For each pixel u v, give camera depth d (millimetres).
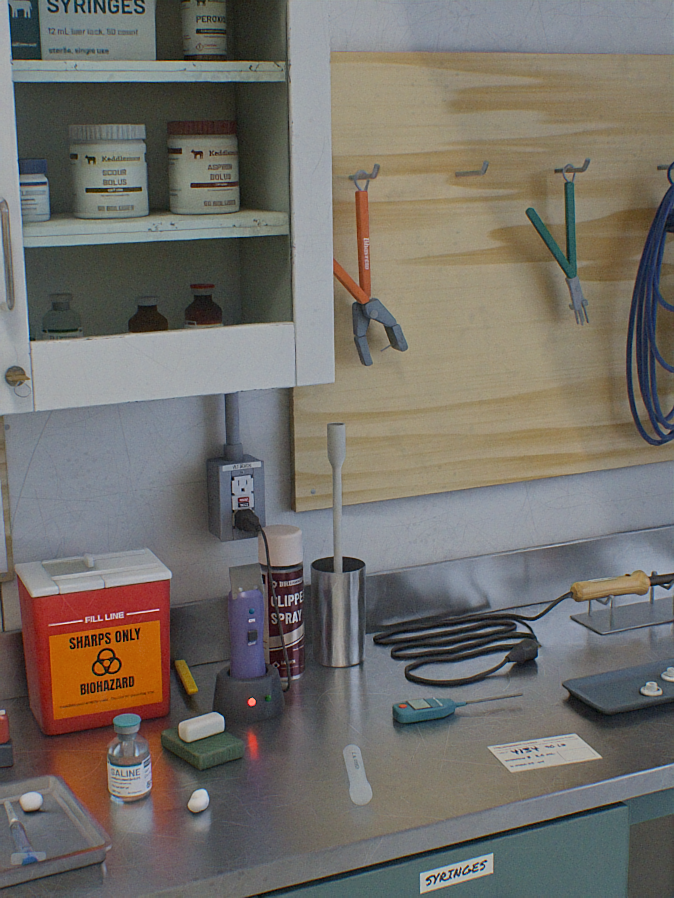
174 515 2092
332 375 1820
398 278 2149
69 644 1875
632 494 2451
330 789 1739
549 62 2185
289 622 2058
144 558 1966
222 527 2064
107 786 1755
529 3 2173
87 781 1769
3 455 1955
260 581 1940
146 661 1924
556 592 2405
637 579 2297
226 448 2072
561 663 2130
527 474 2323
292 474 2148
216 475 2058
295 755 1834
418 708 1929
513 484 2340
